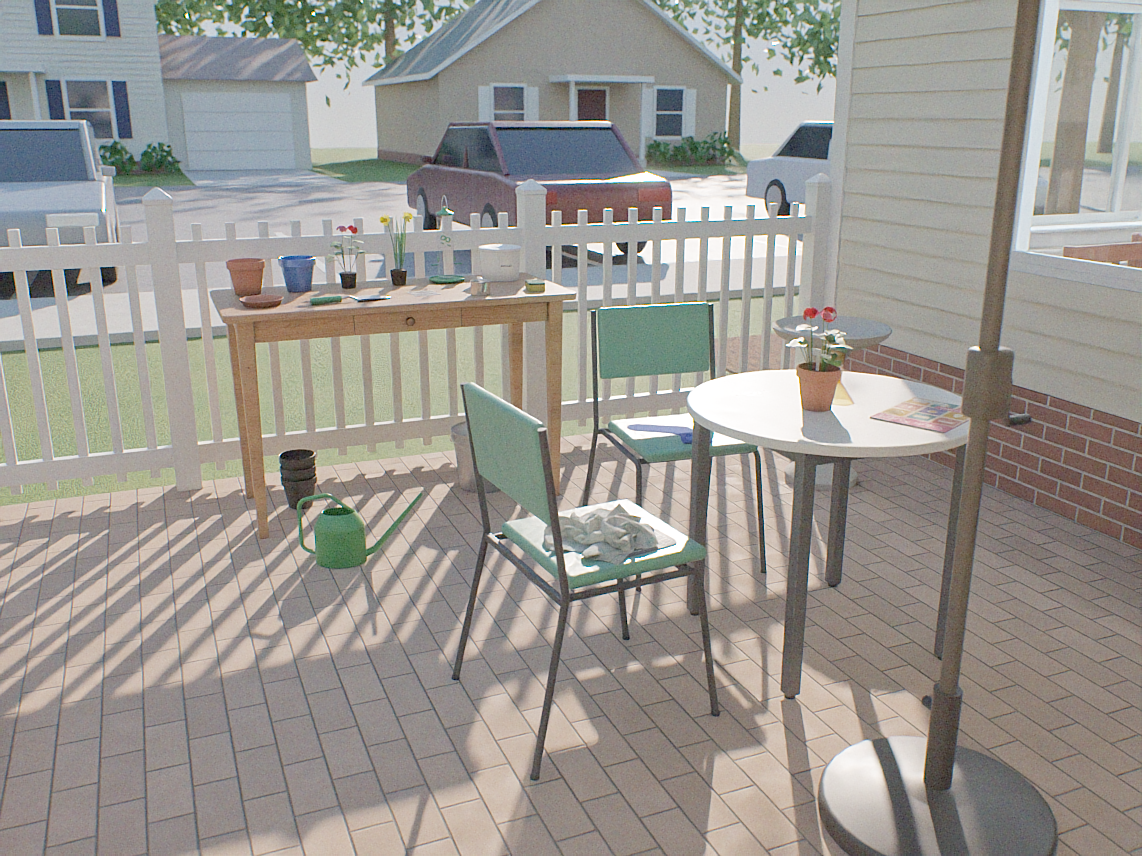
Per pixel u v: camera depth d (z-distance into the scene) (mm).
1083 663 2913
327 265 4255
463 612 3203
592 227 4665
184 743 2530
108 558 3588
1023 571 3504
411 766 2443
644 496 4189
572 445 4839
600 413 4936
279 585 3385
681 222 4835
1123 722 2629
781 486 4307
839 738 2558
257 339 3566
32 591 3337
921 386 3043
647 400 5019
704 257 4942
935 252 4469
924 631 3093
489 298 3797
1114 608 3241
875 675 2847
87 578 3432
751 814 2278
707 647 2588
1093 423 3803
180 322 4053
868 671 2868
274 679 2819
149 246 3936
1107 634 3077
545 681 2813
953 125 4299
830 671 2867
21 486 4032
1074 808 2300
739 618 3170
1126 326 3643
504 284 4113
